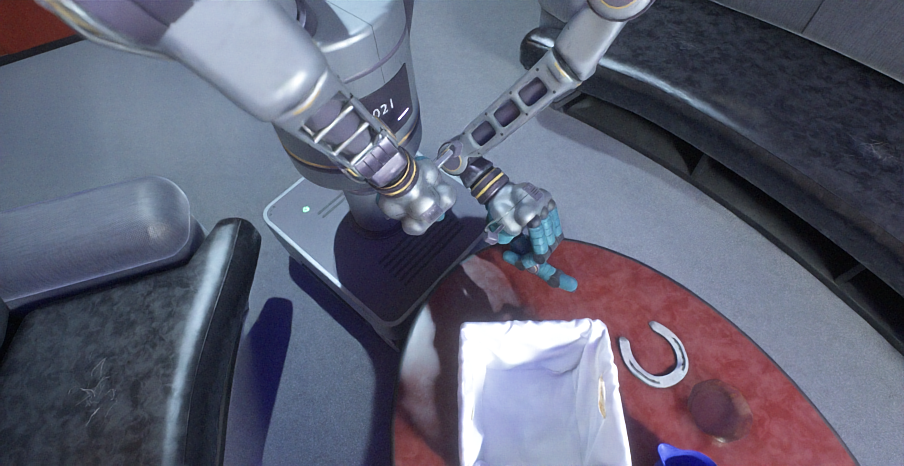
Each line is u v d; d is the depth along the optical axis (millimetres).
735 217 1782
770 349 1521
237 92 368
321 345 1626
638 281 1108
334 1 886
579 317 1072
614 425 766
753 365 993
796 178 1372
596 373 853
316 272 1532
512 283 1126
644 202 1843
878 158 1353
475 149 976
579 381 898
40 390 1151
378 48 883
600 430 792
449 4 2590
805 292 1612
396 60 948
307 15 820
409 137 1130
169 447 1069
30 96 2414
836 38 1538
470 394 798
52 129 2276
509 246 1179
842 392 1441
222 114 2253
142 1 270
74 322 1244
